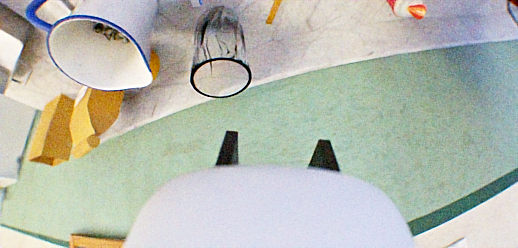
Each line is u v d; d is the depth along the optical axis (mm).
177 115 343
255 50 333
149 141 340
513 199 143
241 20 277
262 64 316
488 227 147
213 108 327
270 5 257
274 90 310
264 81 308
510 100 188
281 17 284
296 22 298
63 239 319
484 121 197
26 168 564
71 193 366
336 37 304
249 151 282
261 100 309
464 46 249
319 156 60
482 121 199
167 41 278
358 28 301
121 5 130
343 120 265
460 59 244
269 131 286
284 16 282
